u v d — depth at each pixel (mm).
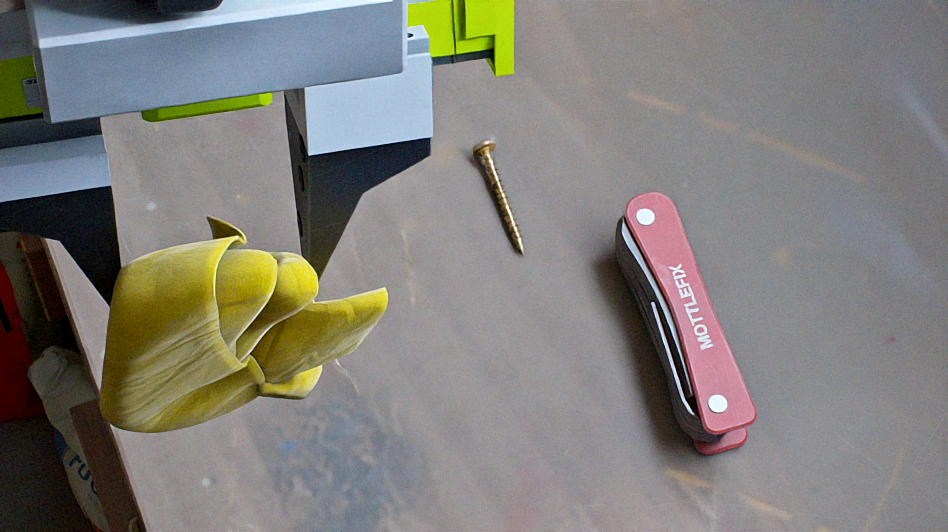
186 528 743
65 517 1653
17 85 546
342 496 752
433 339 783
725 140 830
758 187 820
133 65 469
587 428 768
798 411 775
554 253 802
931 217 817
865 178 824
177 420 639
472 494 754
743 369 782
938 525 756
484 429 766
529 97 835
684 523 752
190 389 616
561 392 775
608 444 766
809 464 765
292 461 757
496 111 831
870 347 789
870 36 856
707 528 752
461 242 803
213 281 558
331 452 759
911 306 798
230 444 759
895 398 780
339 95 563
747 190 819
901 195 821
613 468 761
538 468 760
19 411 1661
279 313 587
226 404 638
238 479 753
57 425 1555
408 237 803
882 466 766
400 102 570
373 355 779
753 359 785
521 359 780
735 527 753
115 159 813
